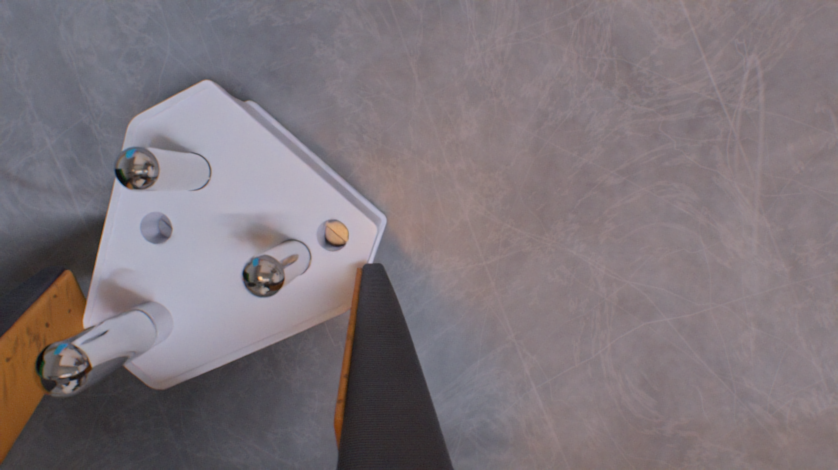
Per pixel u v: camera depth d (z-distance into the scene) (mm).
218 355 105
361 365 78
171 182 86
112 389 135
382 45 128
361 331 84
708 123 130
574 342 135
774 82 129
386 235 132
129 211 102
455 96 129
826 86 129
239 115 100
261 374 135
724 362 135
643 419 137
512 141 130
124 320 91
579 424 137
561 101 129
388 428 68
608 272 133
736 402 136
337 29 127
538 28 127
